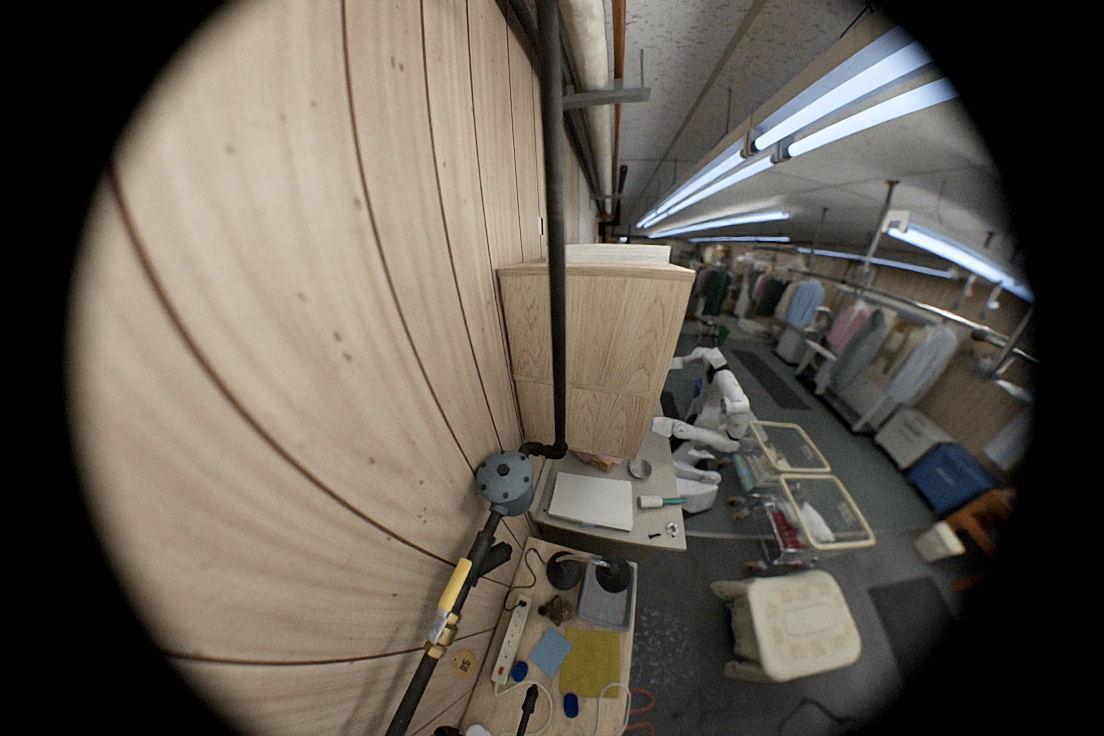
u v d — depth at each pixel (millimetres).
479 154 253
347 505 142
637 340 351
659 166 1083
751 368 3077
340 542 128
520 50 258
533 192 469
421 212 191
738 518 1237
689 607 848
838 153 403
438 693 200
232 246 59
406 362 207
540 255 584
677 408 2448
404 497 207
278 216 78
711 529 1238
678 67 320
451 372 283
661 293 298
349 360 147
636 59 321
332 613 101
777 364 3132
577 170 976
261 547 70
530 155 414
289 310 98
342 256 127
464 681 291
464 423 323
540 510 822
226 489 59
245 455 73
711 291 3820
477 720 248
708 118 517
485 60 193
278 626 59
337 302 131
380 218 149
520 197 407
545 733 228
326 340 126
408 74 115
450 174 214
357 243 136
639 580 1046
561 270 216
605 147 713
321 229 107
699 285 4180
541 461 892
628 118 615
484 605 415
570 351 403
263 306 82
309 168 85
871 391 1544
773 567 886
